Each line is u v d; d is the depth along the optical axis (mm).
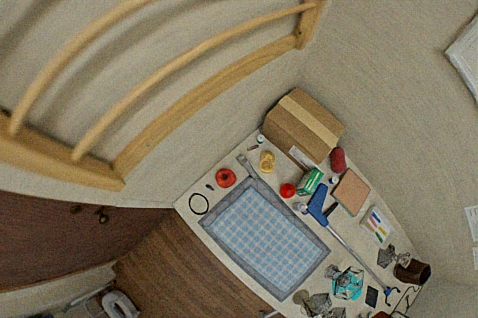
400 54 232
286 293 514
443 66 152
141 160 279
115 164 212
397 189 504
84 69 96
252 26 167
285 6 211
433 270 436
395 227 581
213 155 556
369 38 271
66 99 98
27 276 223
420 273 361
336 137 523
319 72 489
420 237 478
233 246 558
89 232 570
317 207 585
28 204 209
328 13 300
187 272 1303
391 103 344
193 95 242
